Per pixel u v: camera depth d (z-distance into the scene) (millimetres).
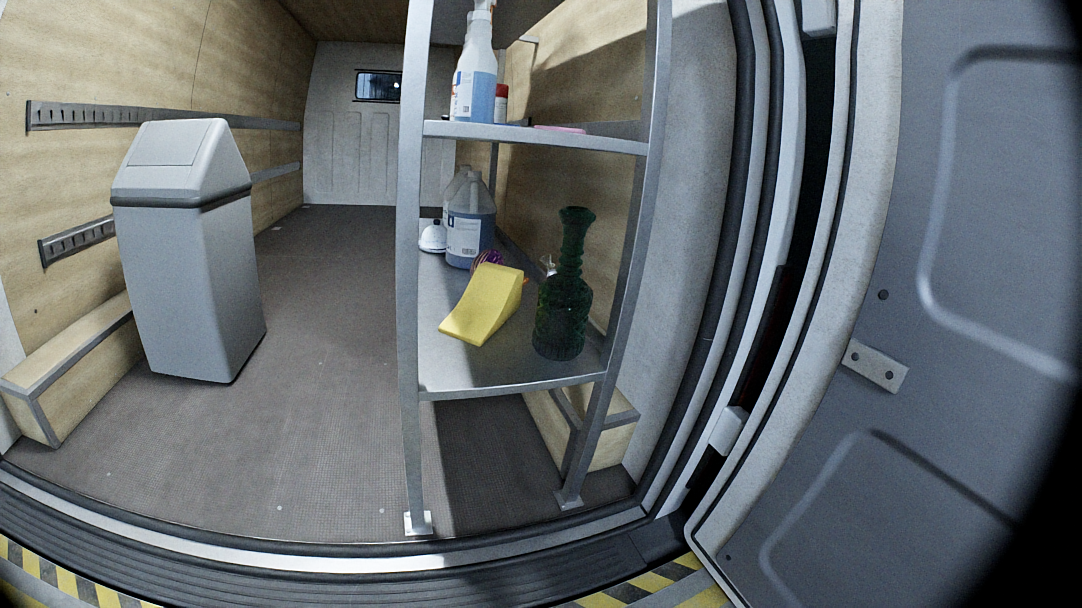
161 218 735
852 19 294
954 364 167
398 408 954
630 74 832
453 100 709
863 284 309
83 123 711
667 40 456
